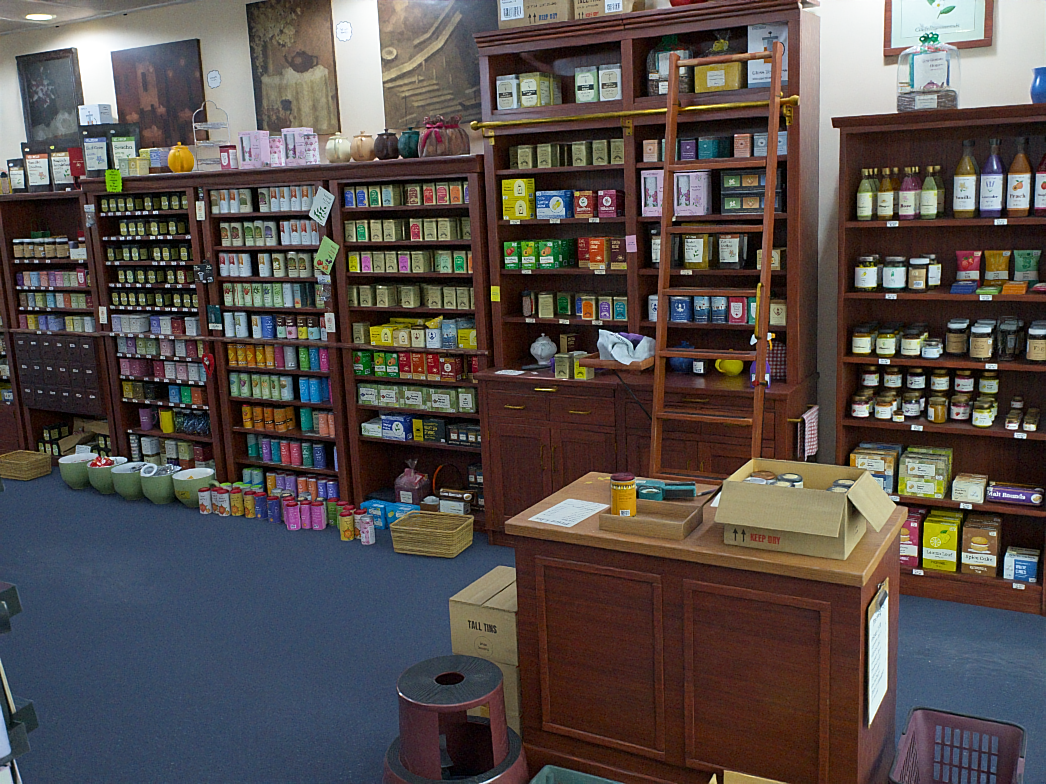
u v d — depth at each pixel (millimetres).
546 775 2828
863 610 2514
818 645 2557
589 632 2888
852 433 4442
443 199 5040
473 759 3090
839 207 4099
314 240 5496
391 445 5832
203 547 5240
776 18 4065
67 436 7104
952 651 3761
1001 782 2839
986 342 3952
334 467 5806
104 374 6538
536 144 5019
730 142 4544
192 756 3293
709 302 4489
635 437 4544
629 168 4491
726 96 4221
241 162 5605
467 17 5064
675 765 2830
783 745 2657
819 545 2548
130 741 3402
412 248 5437
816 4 4205
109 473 6208
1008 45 3966
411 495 5497
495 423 4902
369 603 4439
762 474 2778
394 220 5220
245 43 5843
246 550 5167
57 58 6593
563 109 4594
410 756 2751
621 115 4371
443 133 4931
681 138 4385
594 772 2954
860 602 2483
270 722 3482
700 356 4128
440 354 5244
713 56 4334
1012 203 3852
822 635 2538
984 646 3788
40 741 3428
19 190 6758
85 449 6816
